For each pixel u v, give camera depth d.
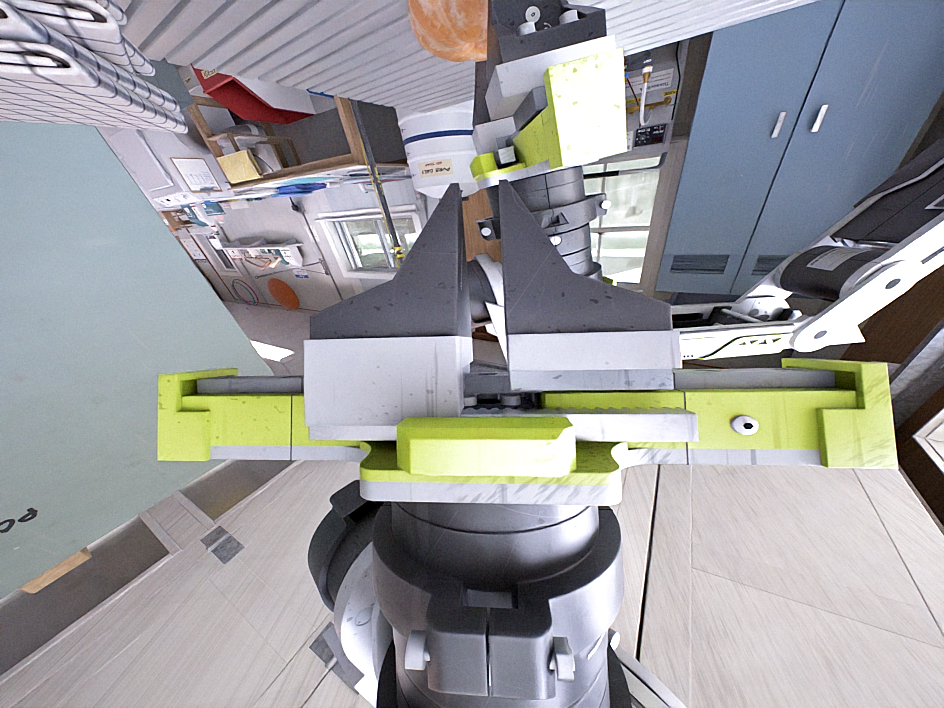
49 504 0.648
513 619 0.055
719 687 0.565
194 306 0.782
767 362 1.950
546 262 0.080
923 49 0.845
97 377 0.668
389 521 0.086
